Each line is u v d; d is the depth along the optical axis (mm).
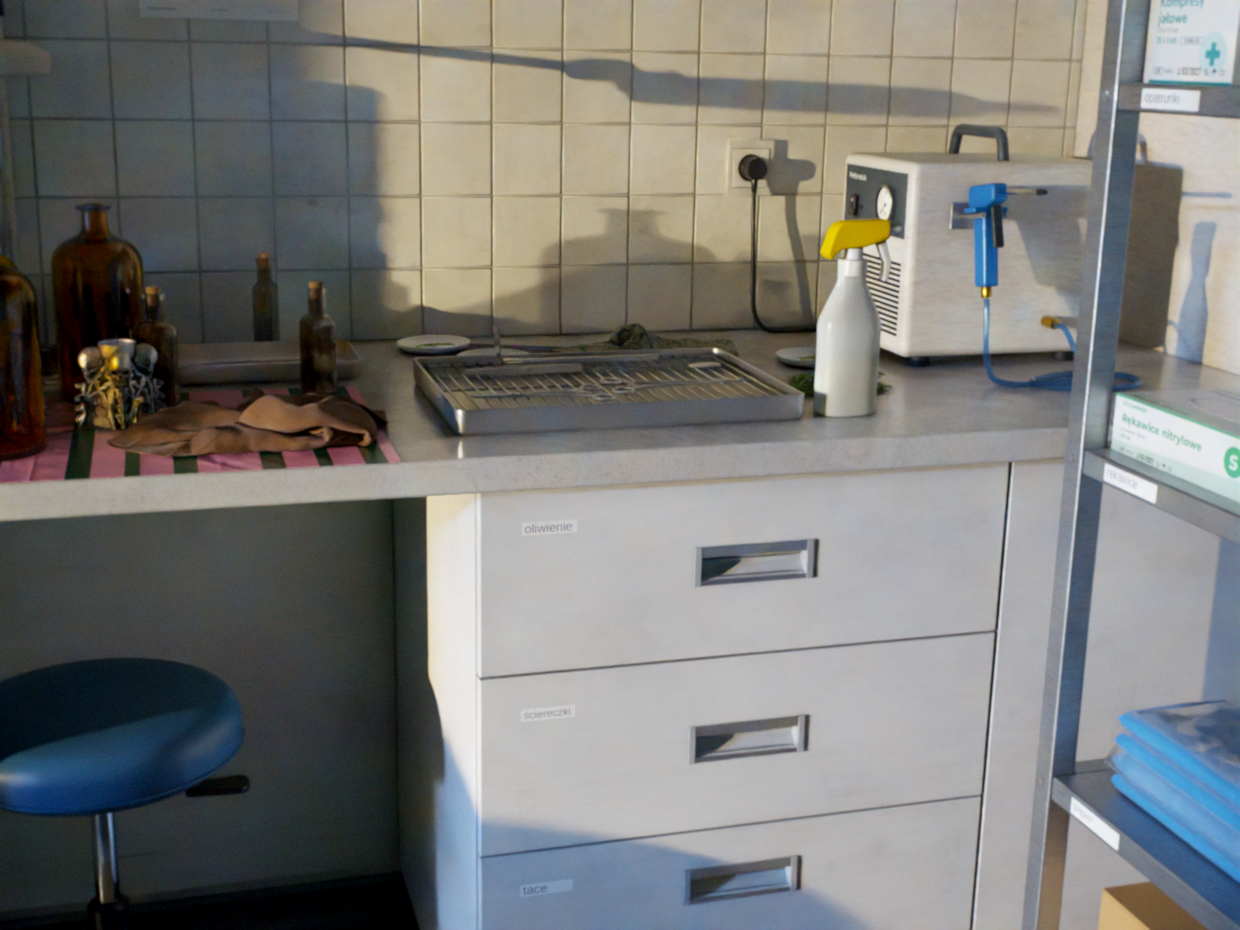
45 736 1724
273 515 2201
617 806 1761
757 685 1774
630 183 2253
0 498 1461
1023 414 1832
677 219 2285
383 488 1563
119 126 2040
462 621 1752
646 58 2214
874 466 1714
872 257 2140
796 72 2281
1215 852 1569
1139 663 1919
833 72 2297
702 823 1798
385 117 2132
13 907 2233
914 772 1864
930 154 2190
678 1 2207
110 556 2150
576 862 1764
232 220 2109
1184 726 1676
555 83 2186
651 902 1805
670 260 2297
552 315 2267
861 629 1795
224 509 2179
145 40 2025
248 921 2370
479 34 2141
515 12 2147
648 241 2281
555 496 1649
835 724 1816
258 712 2265
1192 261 2177
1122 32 1569
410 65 2125
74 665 1925
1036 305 2110
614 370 2010
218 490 1517
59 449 1581
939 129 2367
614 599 1698
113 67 2020
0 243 2034
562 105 2198
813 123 2308
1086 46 2395
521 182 2207
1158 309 2256
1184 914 1755
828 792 1836
